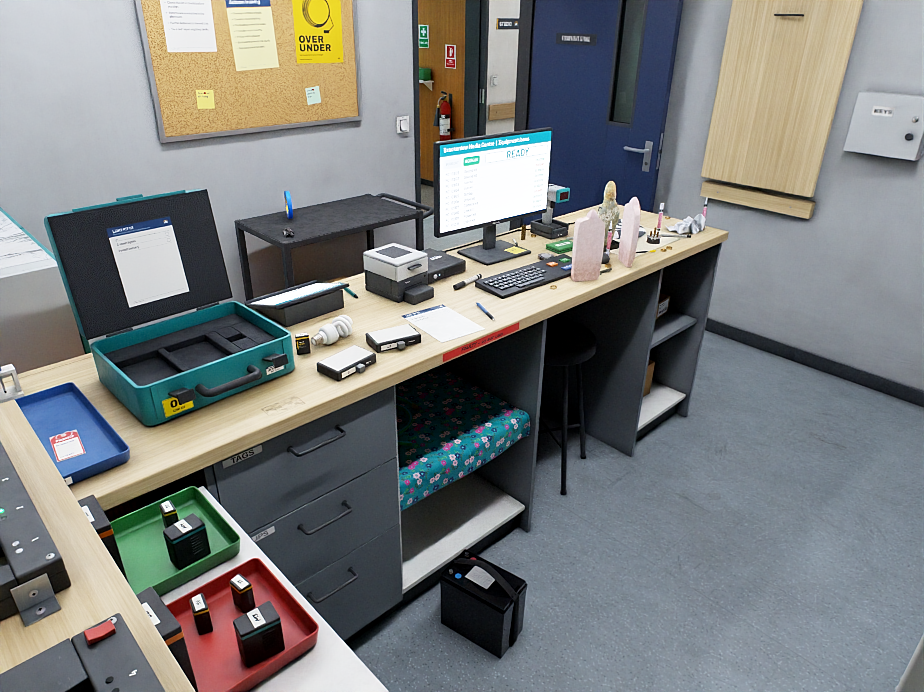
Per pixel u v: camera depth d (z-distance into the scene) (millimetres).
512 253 2373
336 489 1636
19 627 630
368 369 1620
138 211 1536
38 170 2507
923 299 3090
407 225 3896
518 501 2388
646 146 3732
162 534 1181
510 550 2329
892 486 2674
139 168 2757
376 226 3091
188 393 1349
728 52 3323
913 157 2871
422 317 1895
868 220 3159
